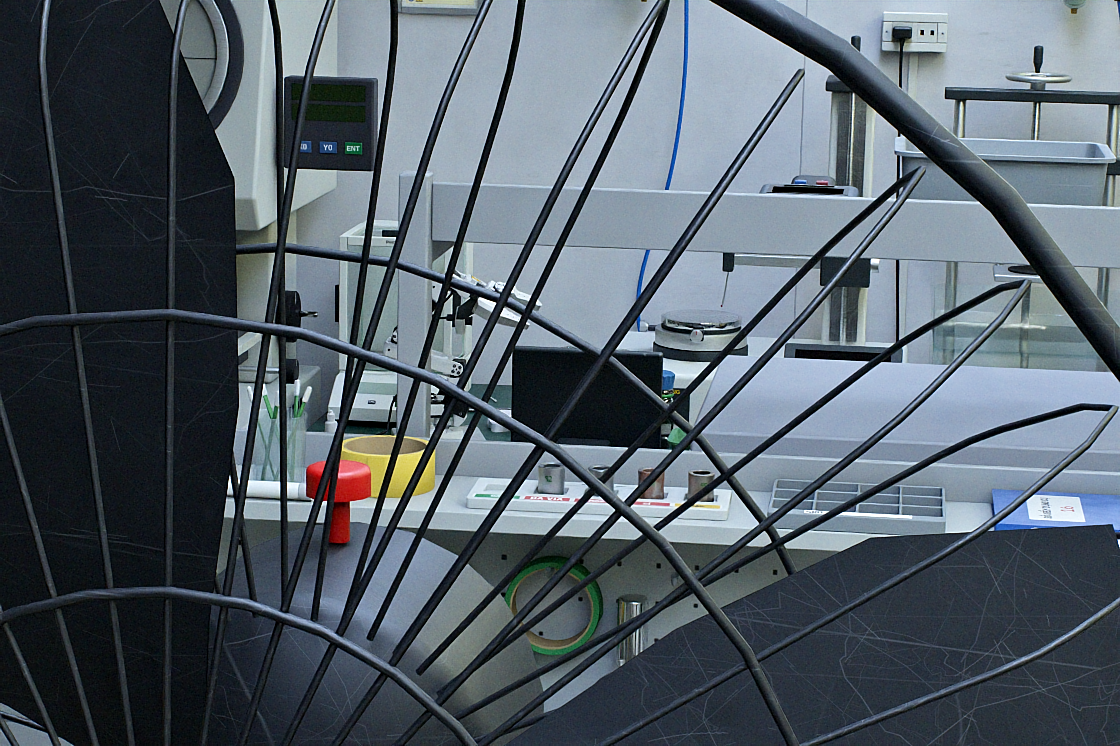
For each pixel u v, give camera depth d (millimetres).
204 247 880
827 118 4989
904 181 883
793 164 5014
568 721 942
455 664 1031
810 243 2524
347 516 1097
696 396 4630
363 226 4926
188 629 909
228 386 887
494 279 5136
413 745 1017
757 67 4989
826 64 856
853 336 4808
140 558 913
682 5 4986
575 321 5130
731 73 4997
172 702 917
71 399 910
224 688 1021
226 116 4471
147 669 925
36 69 883
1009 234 860
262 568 1073
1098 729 907
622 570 2553
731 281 5073
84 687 948
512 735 1063
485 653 834
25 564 937
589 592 2521
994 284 5005
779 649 825
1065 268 856
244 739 846
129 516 912
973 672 912
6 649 957
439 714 836
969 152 854
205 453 894
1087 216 2483
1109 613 836
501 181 5097
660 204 2536
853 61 852
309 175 4848
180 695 915
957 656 913
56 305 903
